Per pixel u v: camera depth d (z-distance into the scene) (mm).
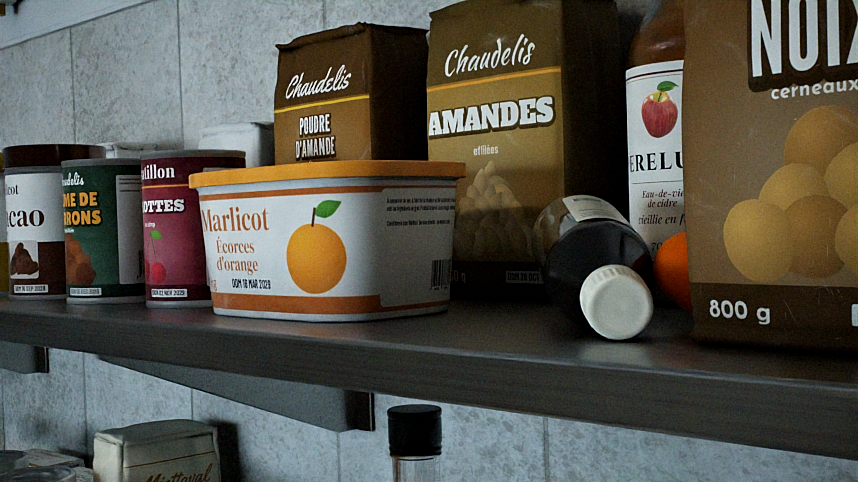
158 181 771
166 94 1215
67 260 849
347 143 832
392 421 666
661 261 520
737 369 391
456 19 775
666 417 402
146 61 1243
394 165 614
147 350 670
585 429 809
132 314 728
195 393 1194
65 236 852
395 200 623
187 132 1186
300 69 883
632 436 779
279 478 1088
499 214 739
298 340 561
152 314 723
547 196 707
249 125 953
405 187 628
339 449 1020
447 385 484
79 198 836
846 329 410
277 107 905
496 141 738
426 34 915
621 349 459
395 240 626
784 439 368
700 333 463
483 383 468
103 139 1322
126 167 838
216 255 688
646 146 646
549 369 441
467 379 475
